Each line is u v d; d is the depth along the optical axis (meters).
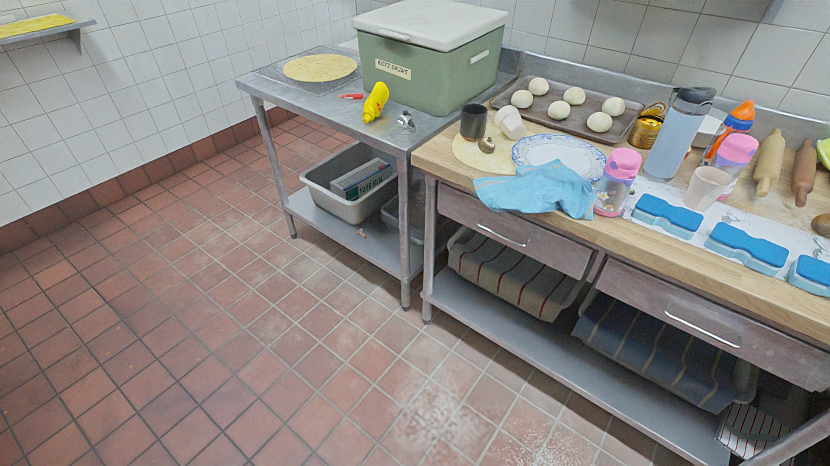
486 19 1.370
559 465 1.415
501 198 1.065
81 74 2.111
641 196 1.016
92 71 2.142
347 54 1.864
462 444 1.466
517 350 1.501
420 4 1.513
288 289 1.995
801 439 0.978
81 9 2.005
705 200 1.000
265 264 2.118
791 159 1.210
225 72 2.712
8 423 1.522
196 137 2.740
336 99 1.513
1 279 2.042
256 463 1.419
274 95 1.540
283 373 1.668
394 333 1.809
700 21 1.241
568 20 1.466
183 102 2.577
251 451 1.448
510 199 1.060
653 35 1.333
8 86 1.913
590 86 1.518
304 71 1.643
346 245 1.892
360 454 1.441
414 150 1.289
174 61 2.436
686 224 0.937
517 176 1.131
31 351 1.743
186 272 2.077
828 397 1.365
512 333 1.554
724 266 0.891
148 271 2.082
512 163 1.190
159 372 1.672
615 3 1.350
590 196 0.998
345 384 1.633
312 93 1.552
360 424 1.517
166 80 2.445
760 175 1.052
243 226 2.338
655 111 1.220
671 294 0.968
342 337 1.794
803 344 0.842
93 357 1.724
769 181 1.030
